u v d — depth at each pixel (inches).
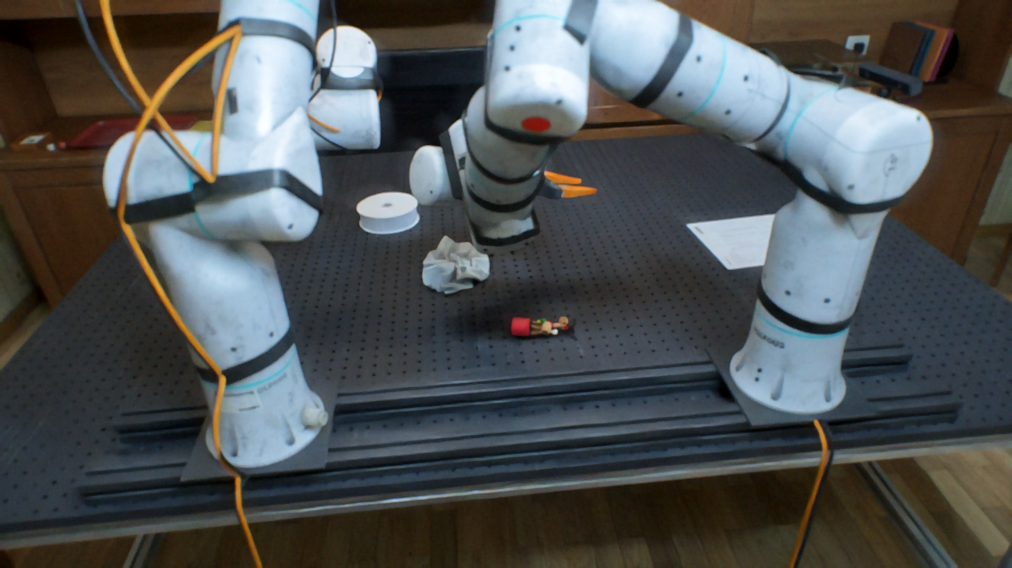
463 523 70.71
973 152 91.52
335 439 38.43
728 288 51.16
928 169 92.33
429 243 58.78
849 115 29.31
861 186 29.35
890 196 30.26
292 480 35.35
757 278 52.18
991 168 93.02
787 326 34.96
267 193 26.76
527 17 25.12
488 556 67.21
